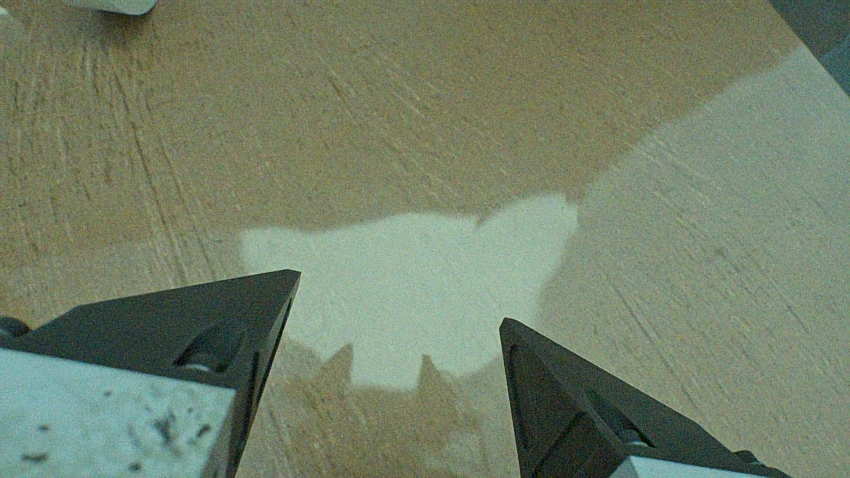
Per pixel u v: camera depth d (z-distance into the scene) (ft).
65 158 0.881
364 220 0.918
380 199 0.937
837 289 1.006
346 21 1.069
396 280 0.887
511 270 0.923
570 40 1.136
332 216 0.912
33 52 0.944
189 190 0.892
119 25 0.990
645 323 0.923
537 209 0.975
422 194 0.952
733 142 1.099
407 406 0.817
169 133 0.925
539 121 1.047
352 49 1.046
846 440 0.898
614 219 0.990
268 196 0.909
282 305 0.317
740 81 1.165
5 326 0.200
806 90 1.185
